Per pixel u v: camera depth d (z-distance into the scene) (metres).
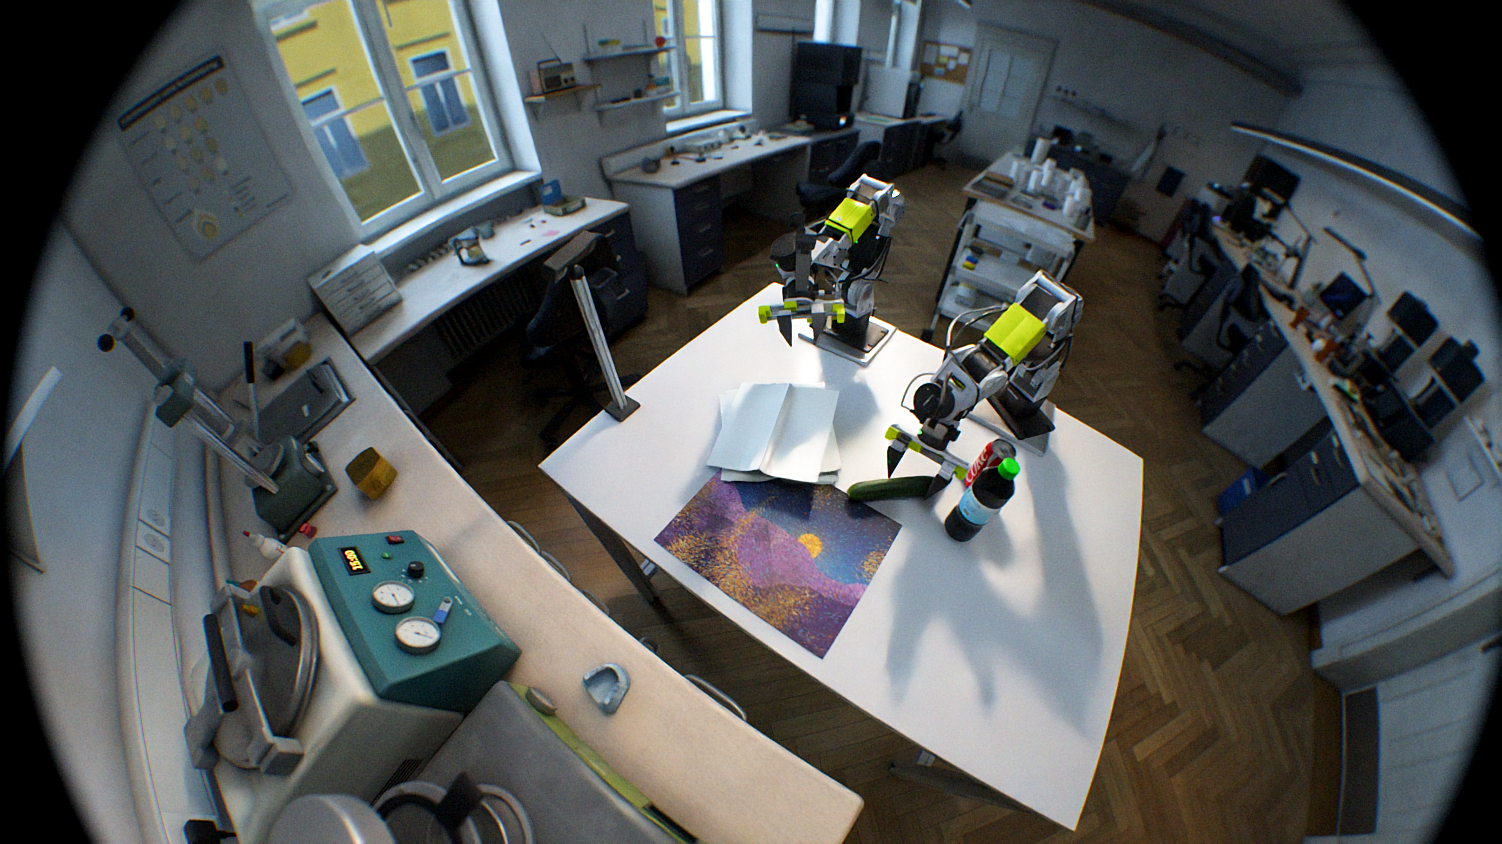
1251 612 1.388
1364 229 1.143
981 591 0.638
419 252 1.687
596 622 0.594
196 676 0.268
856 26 3.141
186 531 0.511
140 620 0.250
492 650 0.481
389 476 0.726
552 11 1.295
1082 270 3.409
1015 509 0.730
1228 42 1.911
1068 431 0.853
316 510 0.683
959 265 2.011
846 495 0.742
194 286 0.736
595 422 0.842
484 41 1.282
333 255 1.212
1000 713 0.525
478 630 0.491
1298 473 1.154
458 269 1.529
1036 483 0.765
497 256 1.569
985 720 0.521
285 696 0.271
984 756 0.492
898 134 3.976
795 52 2.785
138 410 0.477
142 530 0.330
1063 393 2.241
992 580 0.649
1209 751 1.066
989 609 0.620
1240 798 0.920
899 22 4.044
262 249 0.928
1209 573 1.531
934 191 4.448
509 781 0.380
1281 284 1.936
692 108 2.693
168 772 0.171
